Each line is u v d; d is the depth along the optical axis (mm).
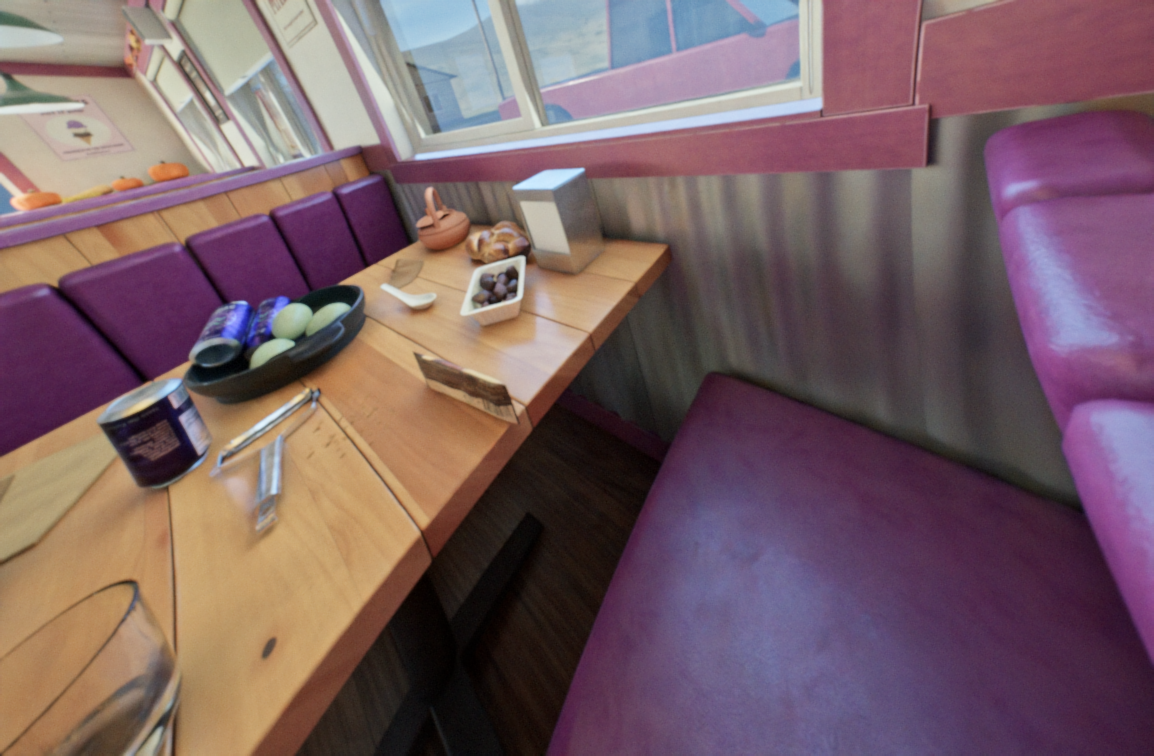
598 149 785
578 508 1073
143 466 531
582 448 1218
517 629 911
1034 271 244
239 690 338
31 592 485
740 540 558
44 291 1005
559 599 929
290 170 1408
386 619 366
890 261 562
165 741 333
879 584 507
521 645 890
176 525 489
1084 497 167
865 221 554
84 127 4170
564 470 1172
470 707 813
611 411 1193
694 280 780
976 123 462
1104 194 299
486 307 639
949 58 446
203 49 2480
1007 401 565
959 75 447
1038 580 501
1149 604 139
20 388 1013
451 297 797
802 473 611
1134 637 471
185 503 513
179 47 2711
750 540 556
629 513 1032
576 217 740
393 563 369
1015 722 435
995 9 419
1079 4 397
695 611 512
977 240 504
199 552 448
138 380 1137
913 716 440
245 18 1835
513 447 466
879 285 578
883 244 556
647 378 1006
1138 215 258
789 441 653
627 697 475
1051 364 206
